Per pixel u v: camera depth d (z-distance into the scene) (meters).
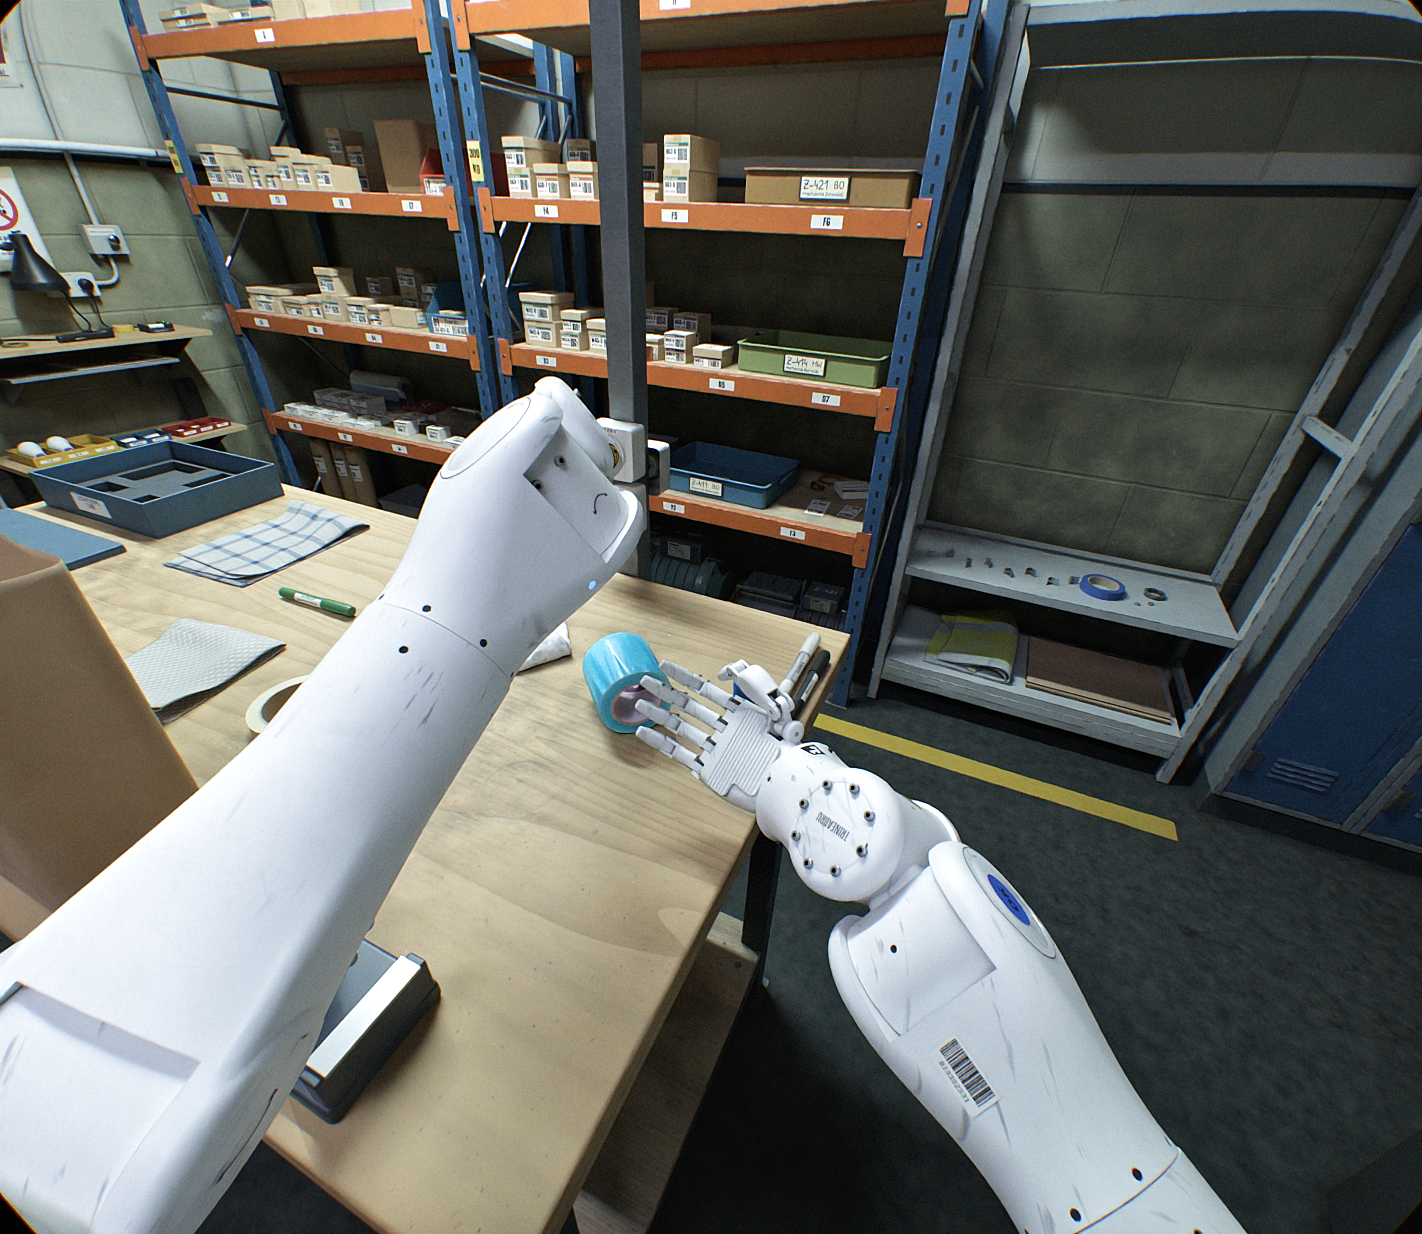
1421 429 1.297
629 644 0.695
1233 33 1.235
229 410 2.833
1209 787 1.753
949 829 0.405
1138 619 1.681
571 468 0.344
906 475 2.123
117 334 2.292
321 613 0.872
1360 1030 1.298
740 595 2.312
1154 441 1.825
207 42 1.924
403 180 2.085
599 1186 0.895
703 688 0.555
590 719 0.710
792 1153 1.092
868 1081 1.189
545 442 0.324
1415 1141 0.893
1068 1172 0.254
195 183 2.247
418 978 0.421
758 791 0.468
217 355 2.737
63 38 2.089
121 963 0.200
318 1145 0.377
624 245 0.749
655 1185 0.898
